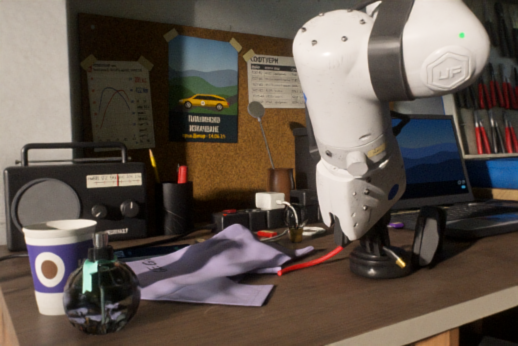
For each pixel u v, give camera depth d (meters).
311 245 0.840
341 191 0.481
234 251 0.709
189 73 1.236
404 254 0.624
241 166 1.330
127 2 1.159
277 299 0.545
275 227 1.022
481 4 1.890
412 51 0.366
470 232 0.846
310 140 0.488
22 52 0.925
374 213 0.526
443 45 0.359
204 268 0.664
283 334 0.442
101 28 1.116
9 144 0.918
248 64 1.330
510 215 0.989
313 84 0.403
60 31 0.960
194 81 1.244
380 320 0.472
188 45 1.232
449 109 1.635
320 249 0.805
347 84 0.391
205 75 1.261
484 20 1.881
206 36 1.260
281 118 1.397
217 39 1.278
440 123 1.228
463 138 1.681
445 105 1.648
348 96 0.400
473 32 0.356
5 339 0.637
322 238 0.902
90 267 0.428
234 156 1.317
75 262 0.510
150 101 1.183
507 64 1.915
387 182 0.514
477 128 1.713
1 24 0.904
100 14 1.126
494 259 0.707
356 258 0.628
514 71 1.922
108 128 1.130
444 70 0.368
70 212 0.876
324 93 0.403
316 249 0.806
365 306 0.514
